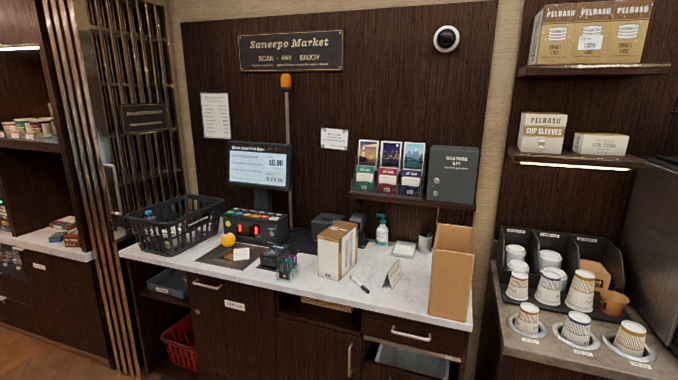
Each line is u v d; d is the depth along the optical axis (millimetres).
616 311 1241
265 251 1623
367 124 1768
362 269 1593
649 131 1383
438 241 1450
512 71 1508
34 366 2173
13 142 1896
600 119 1427
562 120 1300
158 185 2327
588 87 1414
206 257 1696
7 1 1632
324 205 1969
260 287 1537
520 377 1149
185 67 2048
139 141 2036
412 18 1574
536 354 1091
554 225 1586
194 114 2111
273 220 1778
